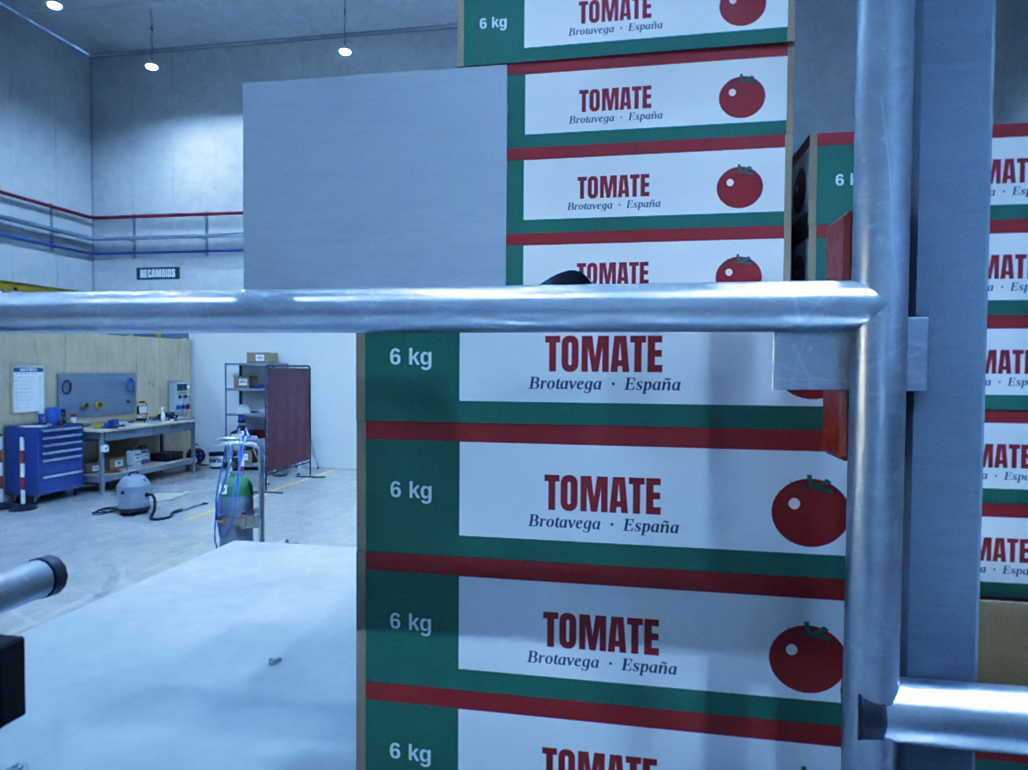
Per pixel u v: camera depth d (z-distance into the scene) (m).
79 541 6.405
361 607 0.522
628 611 0.485
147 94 16.164
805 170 0.767
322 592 1.447
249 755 0.838
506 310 0.362
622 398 0.481
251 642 1.182
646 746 0.485
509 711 0.503
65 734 0.883
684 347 0.473
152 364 10.574
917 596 0.361
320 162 0.404
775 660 0.467
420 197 0.394
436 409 0.506
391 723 0.520
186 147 16.028
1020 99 11.504
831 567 0.459
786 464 0.463
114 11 14.335
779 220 0.756
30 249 14.823
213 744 0.862
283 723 0.914
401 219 0.397
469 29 0.812
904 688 0.341
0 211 14.108
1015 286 0.717
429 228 0.394
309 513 7.701
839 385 0.359
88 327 0.411
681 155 0.773
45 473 8.115
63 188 15.665
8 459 8.071
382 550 0.518
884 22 0.326
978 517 0.355
